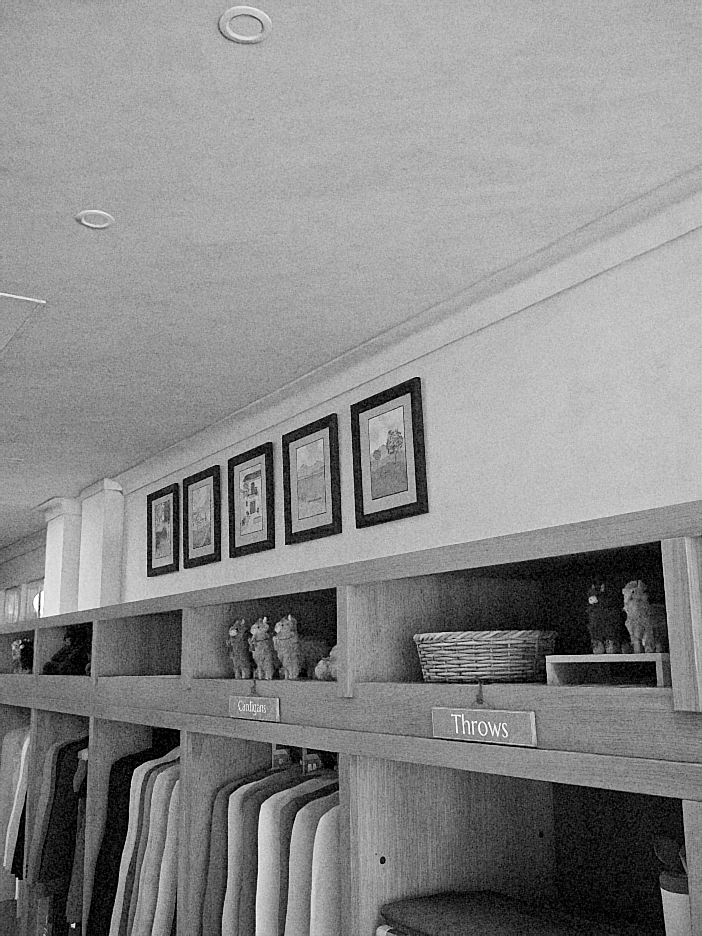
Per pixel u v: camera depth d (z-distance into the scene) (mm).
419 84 1876
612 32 1722
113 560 5743
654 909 1937
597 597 1559
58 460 5285
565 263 2655
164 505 5185
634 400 2428
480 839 2076
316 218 2444
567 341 2662
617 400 2478
